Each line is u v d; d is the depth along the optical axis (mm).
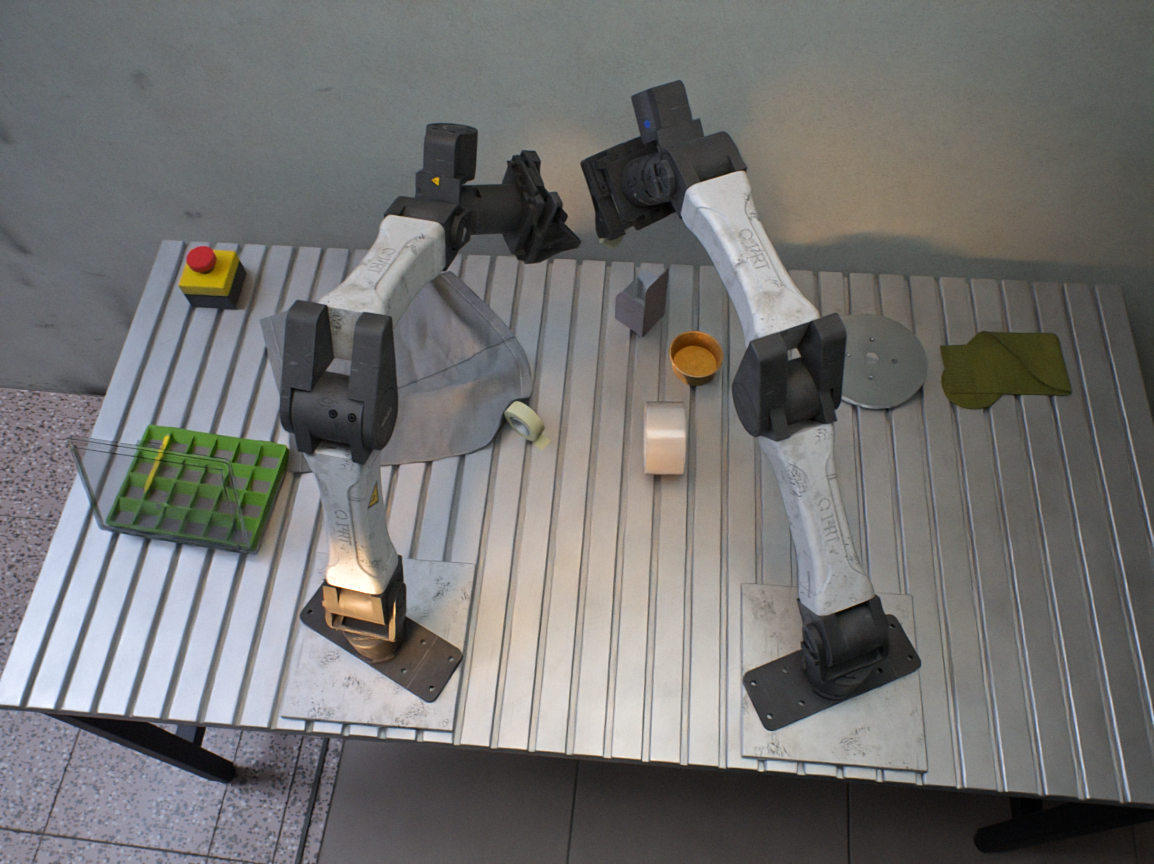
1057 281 1421
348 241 1547
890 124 1198
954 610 1132
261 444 1245
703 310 1354
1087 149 1195
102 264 1694
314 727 1093
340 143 1349
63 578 1192
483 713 1094
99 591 1195
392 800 1724
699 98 1199
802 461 931
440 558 1187
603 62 1168
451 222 984
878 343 1298
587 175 1116
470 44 1169
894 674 1077
